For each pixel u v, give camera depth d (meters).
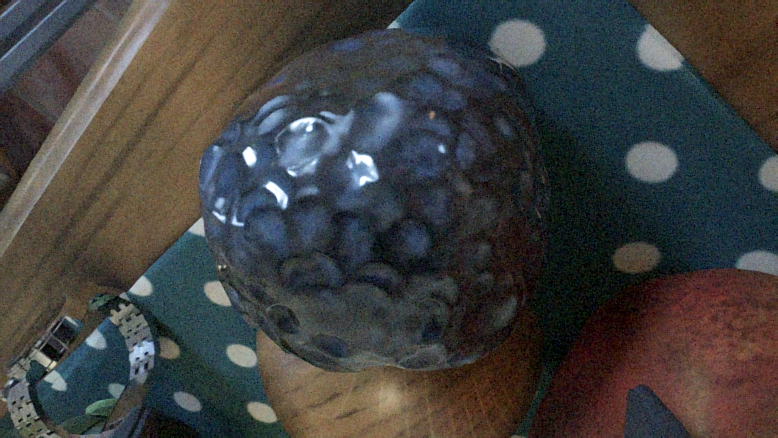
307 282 0.158
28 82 1.297
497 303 0.166
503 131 0.161
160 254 0.295
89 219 0.292
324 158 0.154
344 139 0.155
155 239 0.290
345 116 0.158
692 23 0.193
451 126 0.154
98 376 0.356
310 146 0.157
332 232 0.153
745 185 0.216
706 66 0.199
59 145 0.274
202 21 0.225
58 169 0.278
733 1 0.187
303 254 0.155
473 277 0.157
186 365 0.335
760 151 0.208
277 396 0.261
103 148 0.266
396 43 0.179
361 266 0.153
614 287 0.252
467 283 0.157
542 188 0.174
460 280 0.156
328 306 0.160
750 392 0.155
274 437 0.355
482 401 0.246
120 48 0.241
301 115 0.162
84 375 0.359
